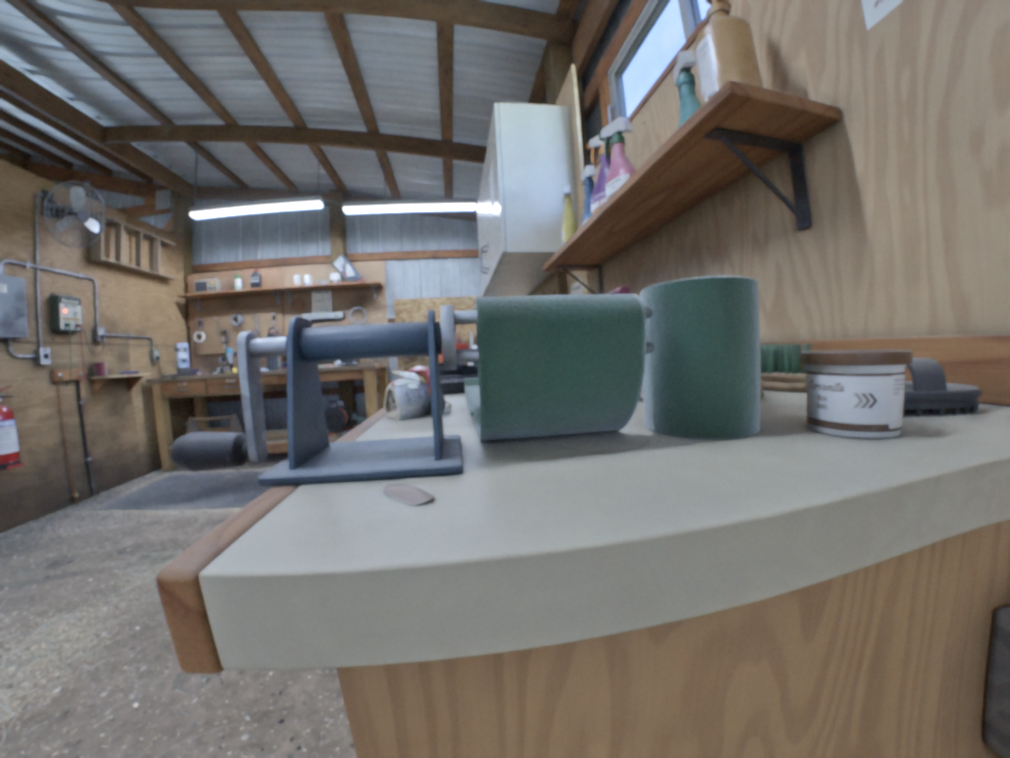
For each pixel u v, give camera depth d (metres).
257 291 3.508
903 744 0.176
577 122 1.325
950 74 0.275
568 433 0.263
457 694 0.134
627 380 0.234
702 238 0.709
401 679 0.131
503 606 0.113
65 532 1.712
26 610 1.074
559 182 1.401
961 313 0.294
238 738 0.714
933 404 0.242
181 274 3.464
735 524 0.122
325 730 0.762
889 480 0.138
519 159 1.376
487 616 0.112
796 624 0.154
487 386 0.224
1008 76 0.246
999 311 0.264
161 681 0.848
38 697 0.764
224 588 0.101
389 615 0.108
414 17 1.434
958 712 0.181
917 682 0.174
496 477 0.188
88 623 1.038
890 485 0.133
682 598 0.121
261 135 2.504
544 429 0.251
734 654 0.150
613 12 1.244
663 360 0.253
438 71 1.949
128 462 2.690
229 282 3.569
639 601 0.119
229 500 2.314
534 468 0.199
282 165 3.238
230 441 0.208
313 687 0.892
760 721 0.157
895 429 0.197
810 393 0.236
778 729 0.159
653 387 0.264
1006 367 0.253
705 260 0.707
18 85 1.747
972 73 0.262
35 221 1.889
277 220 3.772
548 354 0.223
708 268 0.700
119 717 0.724
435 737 0.134
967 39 0.264
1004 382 0.255
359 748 0.131
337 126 2.607
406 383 0.394
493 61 1.887
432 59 1.895
